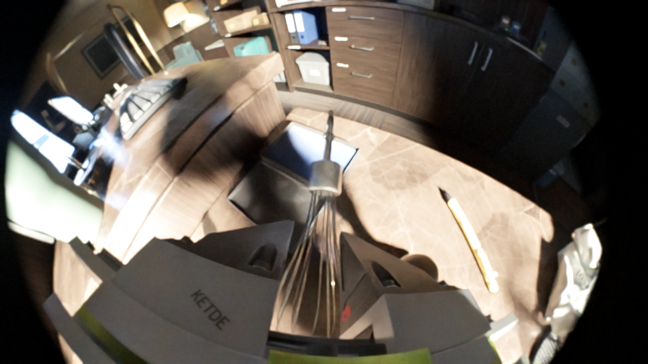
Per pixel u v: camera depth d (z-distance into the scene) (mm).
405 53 819
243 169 235
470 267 122
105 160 181
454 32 529
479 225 141
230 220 197
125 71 1787
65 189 66
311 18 1085
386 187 188
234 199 208
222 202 213
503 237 124
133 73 1074
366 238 164
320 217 183
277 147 226
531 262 92
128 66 975
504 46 378
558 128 351
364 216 176
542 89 333
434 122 1086
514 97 520
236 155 225
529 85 394
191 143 159
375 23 755
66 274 74
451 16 465
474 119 838
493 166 936
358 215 177
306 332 125
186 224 186
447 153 1074
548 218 104
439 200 167
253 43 1544
